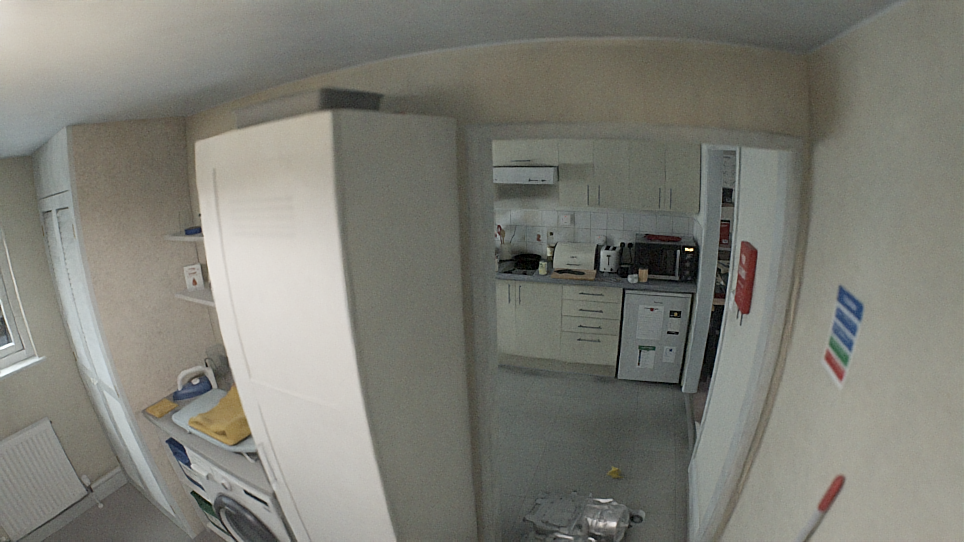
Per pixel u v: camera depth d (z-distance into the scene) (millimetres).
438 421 1323
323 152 791
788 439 974
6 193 1312
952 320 370
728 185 5237
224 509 1441
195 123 1749
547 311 3667
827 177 866
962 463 297
